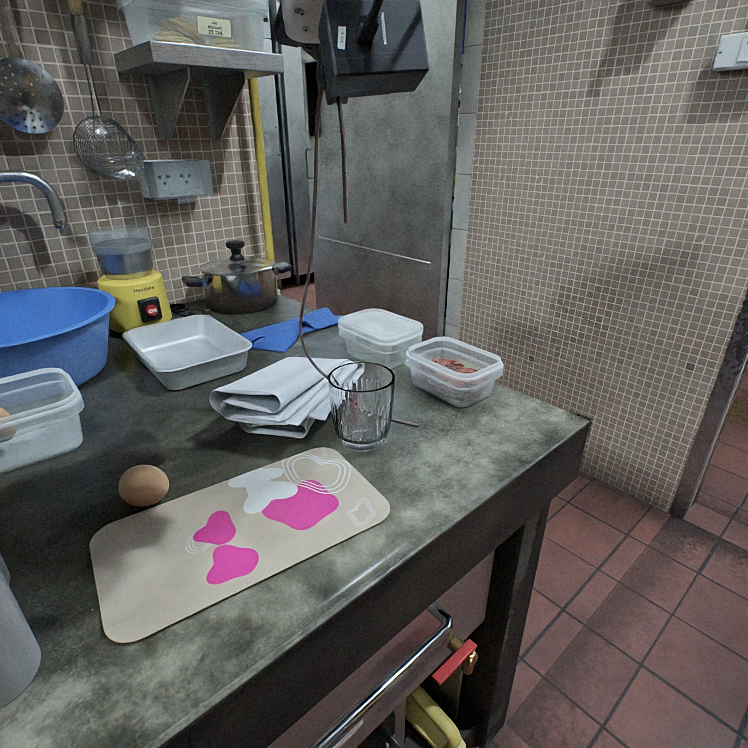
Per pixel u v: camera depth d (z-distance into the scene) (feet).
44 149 2.840
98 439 2.047
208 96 3.327
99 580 1.379
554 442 2.005
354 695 1.903
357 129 6.777
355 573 1.412
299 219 12.352
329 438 2.042
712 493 5.515
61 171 2.929
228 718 1.136
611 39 4.302
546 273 5.456
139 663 1.175
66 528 1.582
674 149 4.200
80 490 1.752
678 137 4.152
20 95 2.565
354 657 1.439
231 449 1.975
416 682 2.275
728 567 4.575
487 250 5.953
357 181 7.099
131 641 1.212
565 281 5.316
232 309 3.438
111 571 1.408
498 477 1.803
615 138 4.518
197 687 1.123
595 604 4.225
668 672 3.688
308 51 1.309
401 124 6.167
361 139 6.778
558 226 5.186
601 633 3.980
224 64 2.766
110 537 1.527
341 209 7.565
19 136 2.747
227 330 2.798
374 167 6.754
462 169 5.869
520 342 6.000
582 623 4.062
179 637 1.235
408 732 3.095
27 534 1.560
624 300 4.904
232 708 1.134
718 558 4.673
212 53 2.706
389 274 7.191
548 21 4.645
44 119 2.689
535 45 4.800
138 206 3.276
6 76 2.507
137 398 2.366
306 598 1.337
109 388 2.462
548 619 4.098
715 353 4.439
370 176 6.866
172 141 3.282
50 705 1.089
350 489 1.727
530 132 5.104
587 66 4.511
